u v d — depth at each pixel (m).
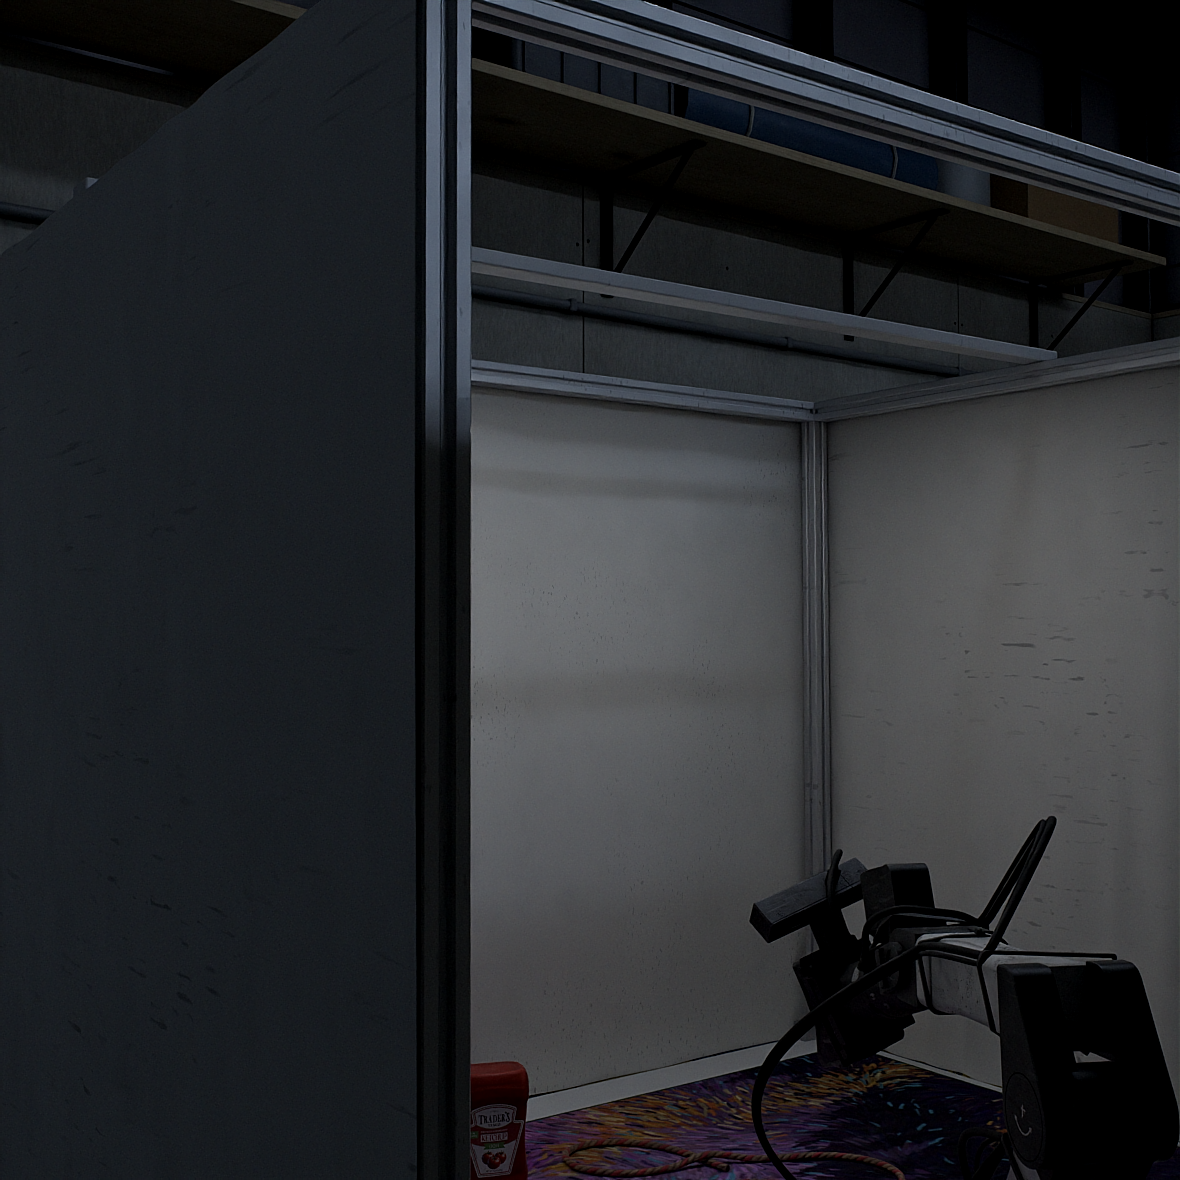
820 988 1.310
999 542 2.077
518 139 2.785
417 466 0.754
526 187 2.897
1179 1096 1.831
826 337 3.424
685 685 2.197
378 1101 0.763
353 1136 0.780
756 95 0.923
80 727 1.185
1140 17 4.342
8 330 1.384
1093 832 1.943
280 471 0.877
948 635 2.148
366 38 0.798
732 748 2.254
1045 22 4.176
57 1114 1.207
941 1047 2.137
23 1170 1.279
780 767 2.309
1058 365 1.961
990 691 2.081
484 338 2.822
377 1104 0.764
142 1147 1.048
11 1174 1.321
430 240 0.757
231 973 0.922
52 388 1.265
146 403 1.078
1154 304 4.333
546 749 2.050
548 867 2.045
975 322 3.778
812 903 1.329
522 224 2.888
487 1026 1.970
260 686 0.899
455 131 0.769
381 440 0.776
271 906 0.879
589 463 2.109
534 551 2.050
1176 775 1.846
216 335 0.962
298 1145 0.831
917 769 2.190
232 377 0.940
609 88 2.654
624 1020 2.111
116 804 1.103
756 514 2.300
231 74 0.952
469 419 0.767
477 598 1.987
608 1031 2.094
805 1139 1.835
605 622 2.117
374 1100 0.766
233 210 0.945
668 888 2.162
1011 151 1.043
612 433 2.137
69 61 2.342
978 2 3.998
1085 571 1.961
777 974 2.289
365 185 0.796
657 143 2.810
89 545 1.174
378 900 0.768
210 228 0.975
